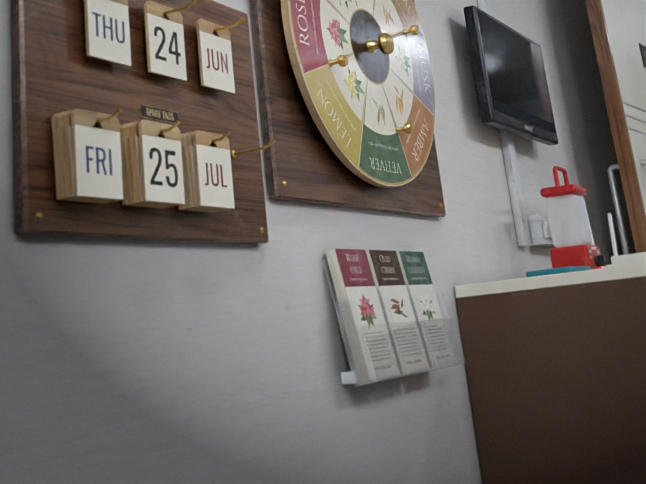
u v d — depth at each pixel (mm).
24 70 1097
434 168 2027
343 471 1487
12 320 1019
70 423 1052
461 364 1948
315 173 1599
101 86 1201
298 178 1549
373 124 1762
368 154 1716
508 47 2500
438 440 1782
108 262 1161
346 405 1541
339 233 1655
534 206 2584
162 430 1171
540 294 1942
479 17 2358
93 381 1095
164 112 1294
